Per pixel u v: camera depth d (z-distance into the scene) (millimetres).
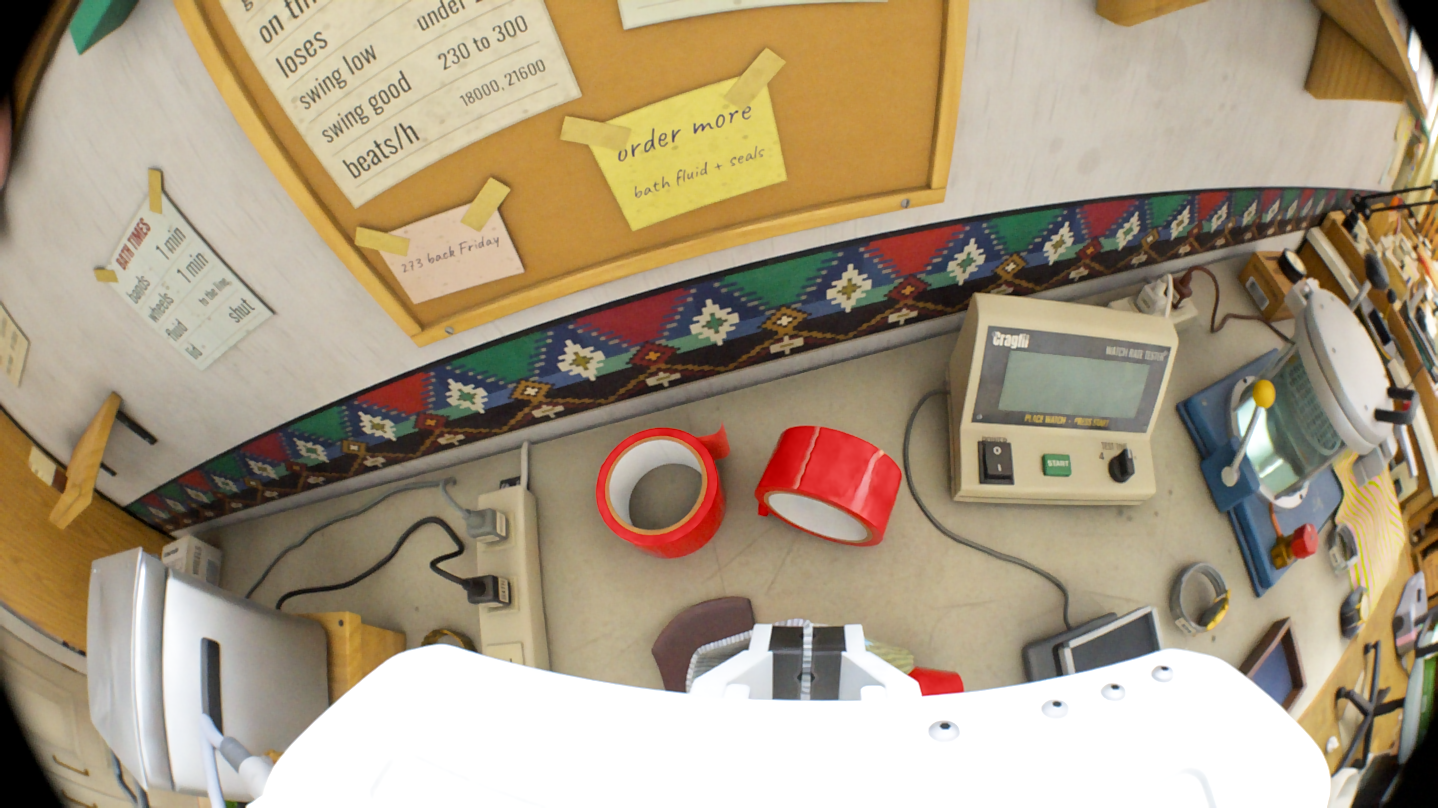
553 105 208
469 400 403
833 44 209
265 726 178
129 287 165
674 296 358
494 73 185
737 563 382
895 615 338
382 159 199
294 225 215
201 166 149
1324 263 404
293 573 429
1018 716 67
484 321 312
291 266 237
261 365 291
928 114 252
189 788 80
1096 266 425
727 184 273
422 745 63
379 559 427
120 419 244
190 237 175
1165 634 267
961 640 317
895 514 381
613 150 239
